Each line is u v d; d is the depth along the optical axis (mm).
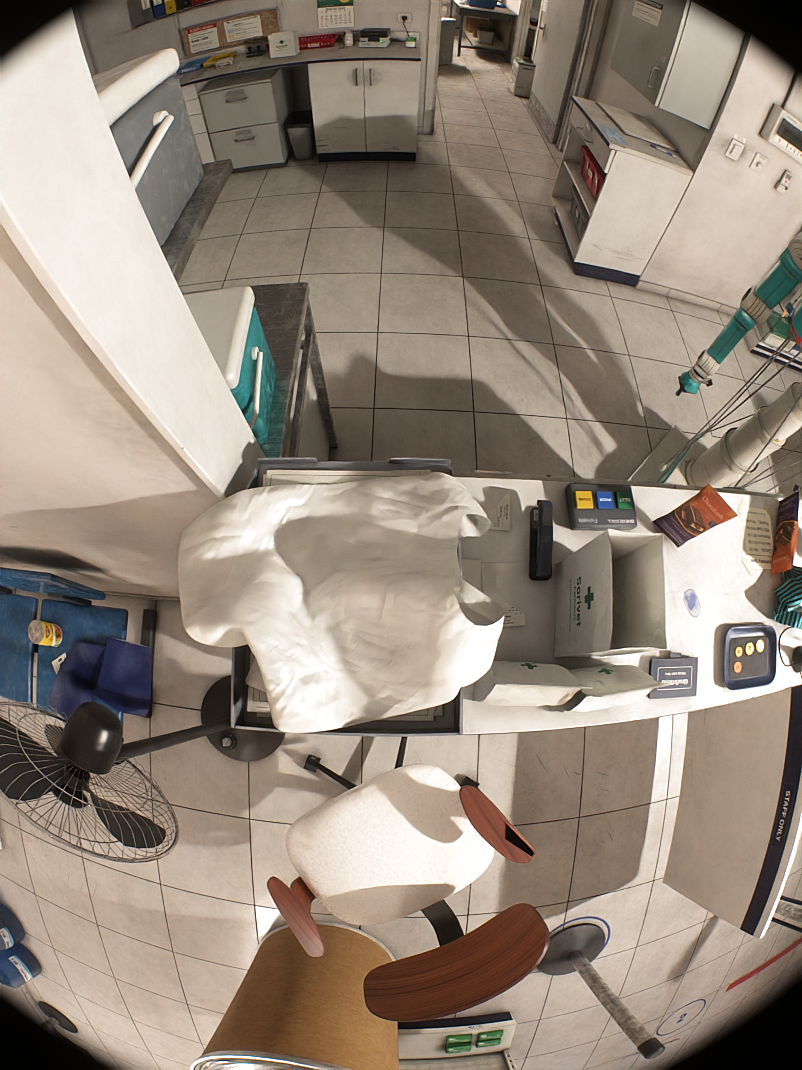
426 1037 1011
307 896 923
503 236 2281
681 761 1517
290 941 1181
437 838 954
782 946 1027
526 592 799
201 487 565
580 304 2140
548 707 742
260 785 1508
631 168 1449
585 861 1409
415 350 2022
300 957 1060
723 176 1290
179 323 388
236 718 489
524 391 1970
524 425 1921
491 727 733
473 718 738
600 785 1506
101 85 205
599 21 1325
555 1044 1030
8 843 1305
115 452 461
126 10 1016
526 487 854
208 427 492
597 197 1812
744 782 1008
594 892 1360
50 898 1238
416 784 1007
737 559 817
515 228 2310
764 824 836
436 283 2149
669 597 796
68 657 1218
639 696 634
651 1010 1046
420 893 909
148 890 1332
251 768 1526
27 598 1272
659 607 588
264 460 597
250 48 1735
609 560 595
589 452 1892
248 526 538
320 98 1953
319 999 814
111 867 1349
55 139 144
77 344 278
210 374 483
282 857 1423
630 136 1400
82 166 182
